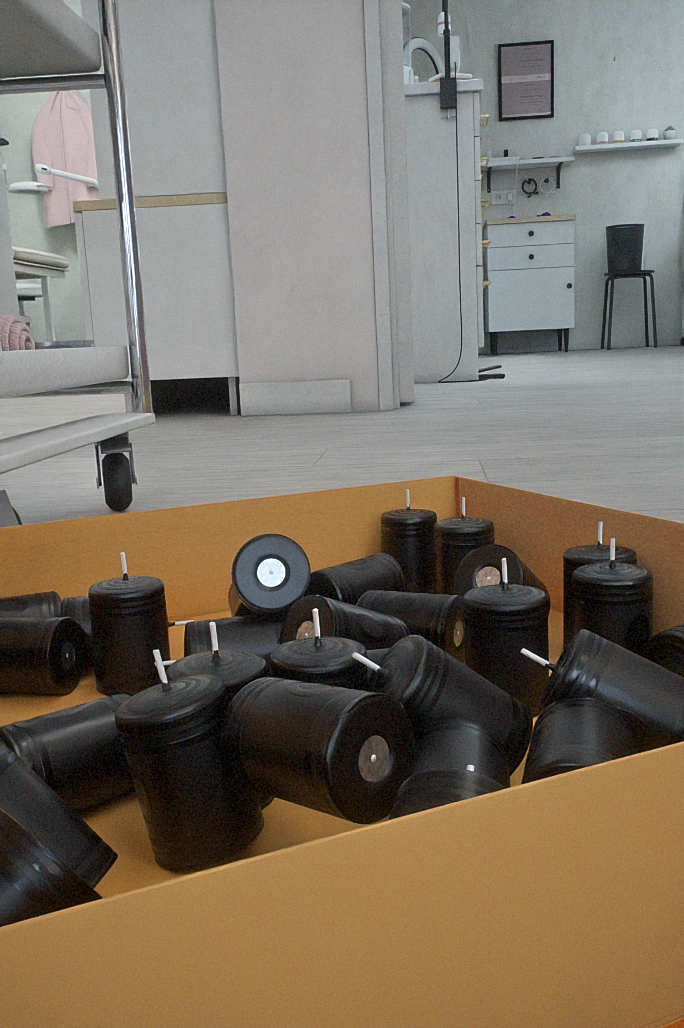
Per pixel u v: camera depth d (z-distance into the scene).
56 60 0.925
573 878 0.213
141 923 0.173
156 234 2.123
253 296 2.111
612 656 0.339
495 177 6.106
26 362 0.758
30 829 0.253
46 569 0.544
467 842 0.200
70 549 0.548
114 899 0.170
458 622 0.467
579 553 0.478
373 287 2.088
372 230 2.082
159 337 2.163
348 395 2.122
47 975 0.167
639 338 6.217
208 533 0.580
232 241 2.093
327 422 1.904
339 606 0.418
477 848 0.201
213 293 2.136
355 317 2.103
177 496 1.073
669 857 0.224
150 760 0.293
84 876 0.254
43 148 6.167
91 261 2.144
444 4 2.994
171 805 0.295
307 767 0.268
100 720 0.342
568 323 5.840
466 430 1.629
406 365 2.220
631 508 0.881
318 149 2.046
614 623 0.431
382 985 0.196
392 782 0.279
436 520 0.605
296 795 0.277
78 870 0.254
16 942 0.164
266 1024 0.187
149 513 0.564
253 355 2.134
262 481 1.156
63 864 0.220
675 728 0.329
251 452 1.458
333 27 2.001
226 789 0.299
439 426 1.719
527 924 0.210
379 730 0.276
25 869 0.217
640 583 0.430
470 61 5.996
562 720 0.318
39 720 0.336
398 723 0.281
